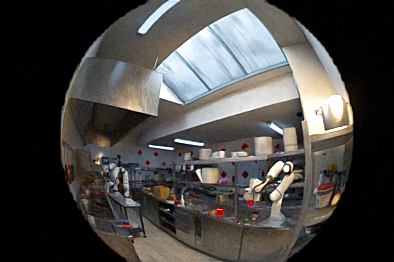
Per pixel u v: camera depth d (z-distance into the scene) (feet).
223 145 17.065
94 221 2.337
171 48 4.947
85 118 5.088
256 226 4.263
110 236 2.155
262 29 4.564
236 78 7.534
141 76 3.828
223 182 7.430
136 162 19.598
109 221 3.159
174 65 8.168
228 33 5.461
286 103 6.504
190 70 8.148
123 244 2.364
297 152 4.717
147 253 4.821
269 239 3.814
